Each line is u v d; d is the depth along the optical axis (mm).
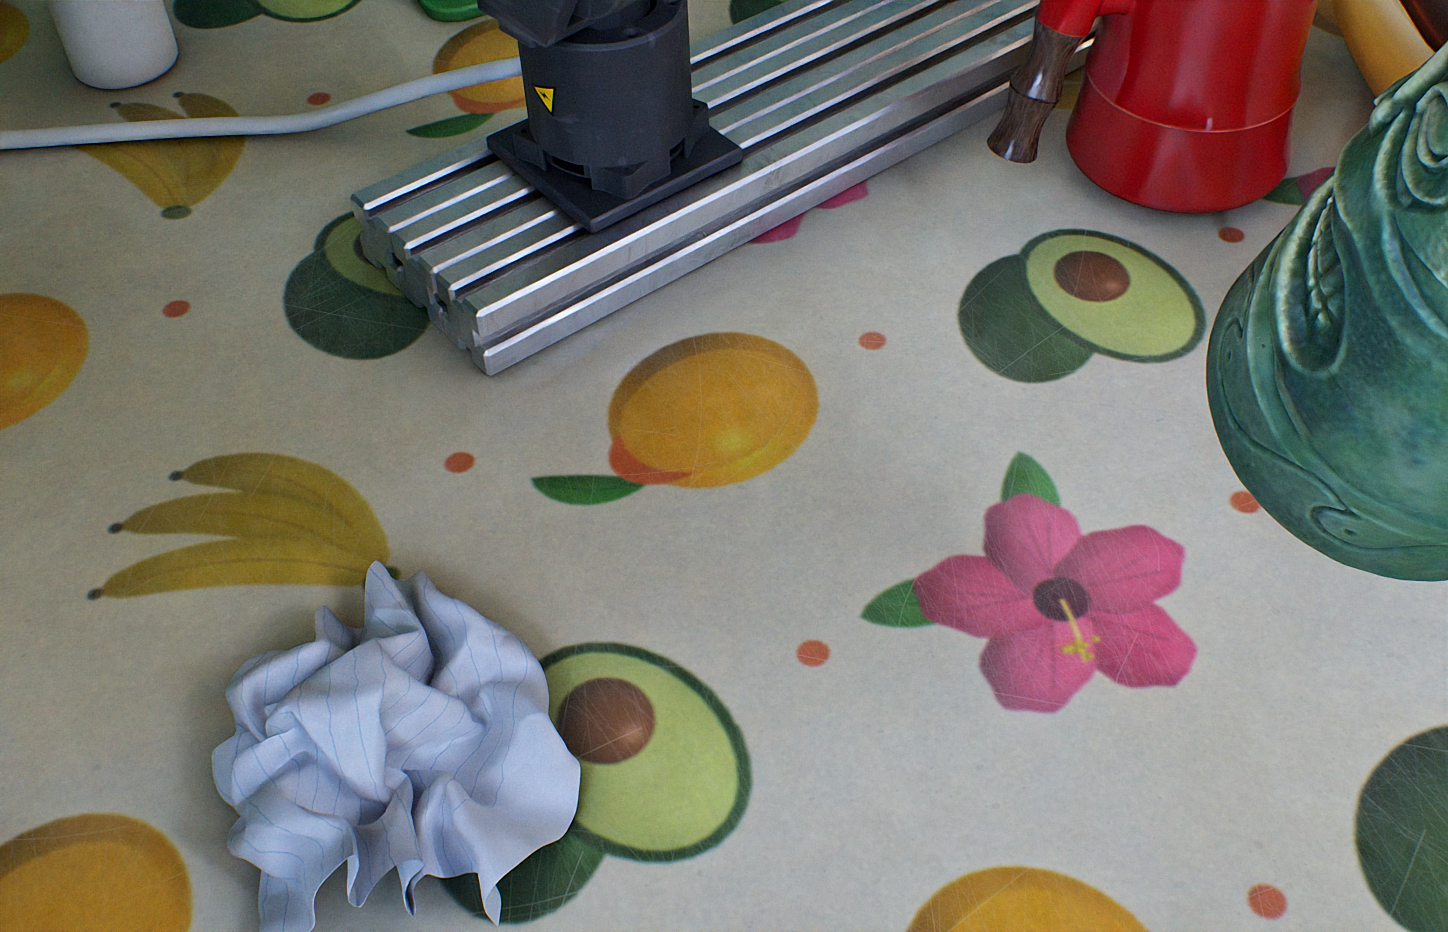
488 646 435
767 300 569
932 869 406
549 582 476
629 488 504
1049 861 407
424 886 405
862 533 489
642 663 454
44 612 471
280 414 530
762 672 451
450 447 518
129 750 436
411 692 412
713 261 586
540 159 564
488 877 387
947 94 622
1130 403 528
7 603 474
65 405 535
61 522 497
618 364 546
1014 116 573
